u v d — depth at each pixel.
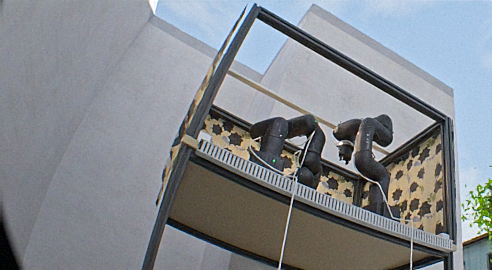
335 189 2.251
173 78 3.114
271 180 1.058
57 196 1.817
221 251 1.923
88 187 2.064
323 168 2.270
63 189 1.883
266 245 1.523
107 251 1.941
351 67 1.637
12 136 1.082
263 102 2.872
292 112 2.458
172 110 2.958
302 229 1.336
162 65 3.086
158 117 2.823
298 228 1.332
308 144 1.448
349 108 2.833
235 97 3.516
